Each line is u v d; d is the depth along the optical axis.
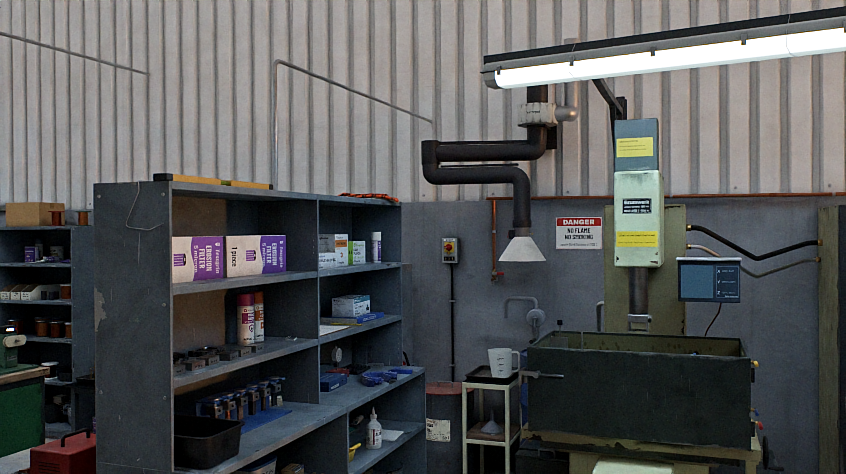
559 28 4.894
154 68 6.037
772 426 4.397
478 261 5.037
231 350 2.605
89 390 5.443
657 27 4.638
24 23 6.579
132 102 6.168
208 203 2.792
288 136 5.617
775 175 4.406
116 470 2.246
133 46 6.112
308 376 3.025
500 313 4.985
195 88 5.910
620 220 3.330
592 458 3.305
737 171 4.481
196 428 2.415
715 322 4.504
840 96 4.281
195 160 5.910
